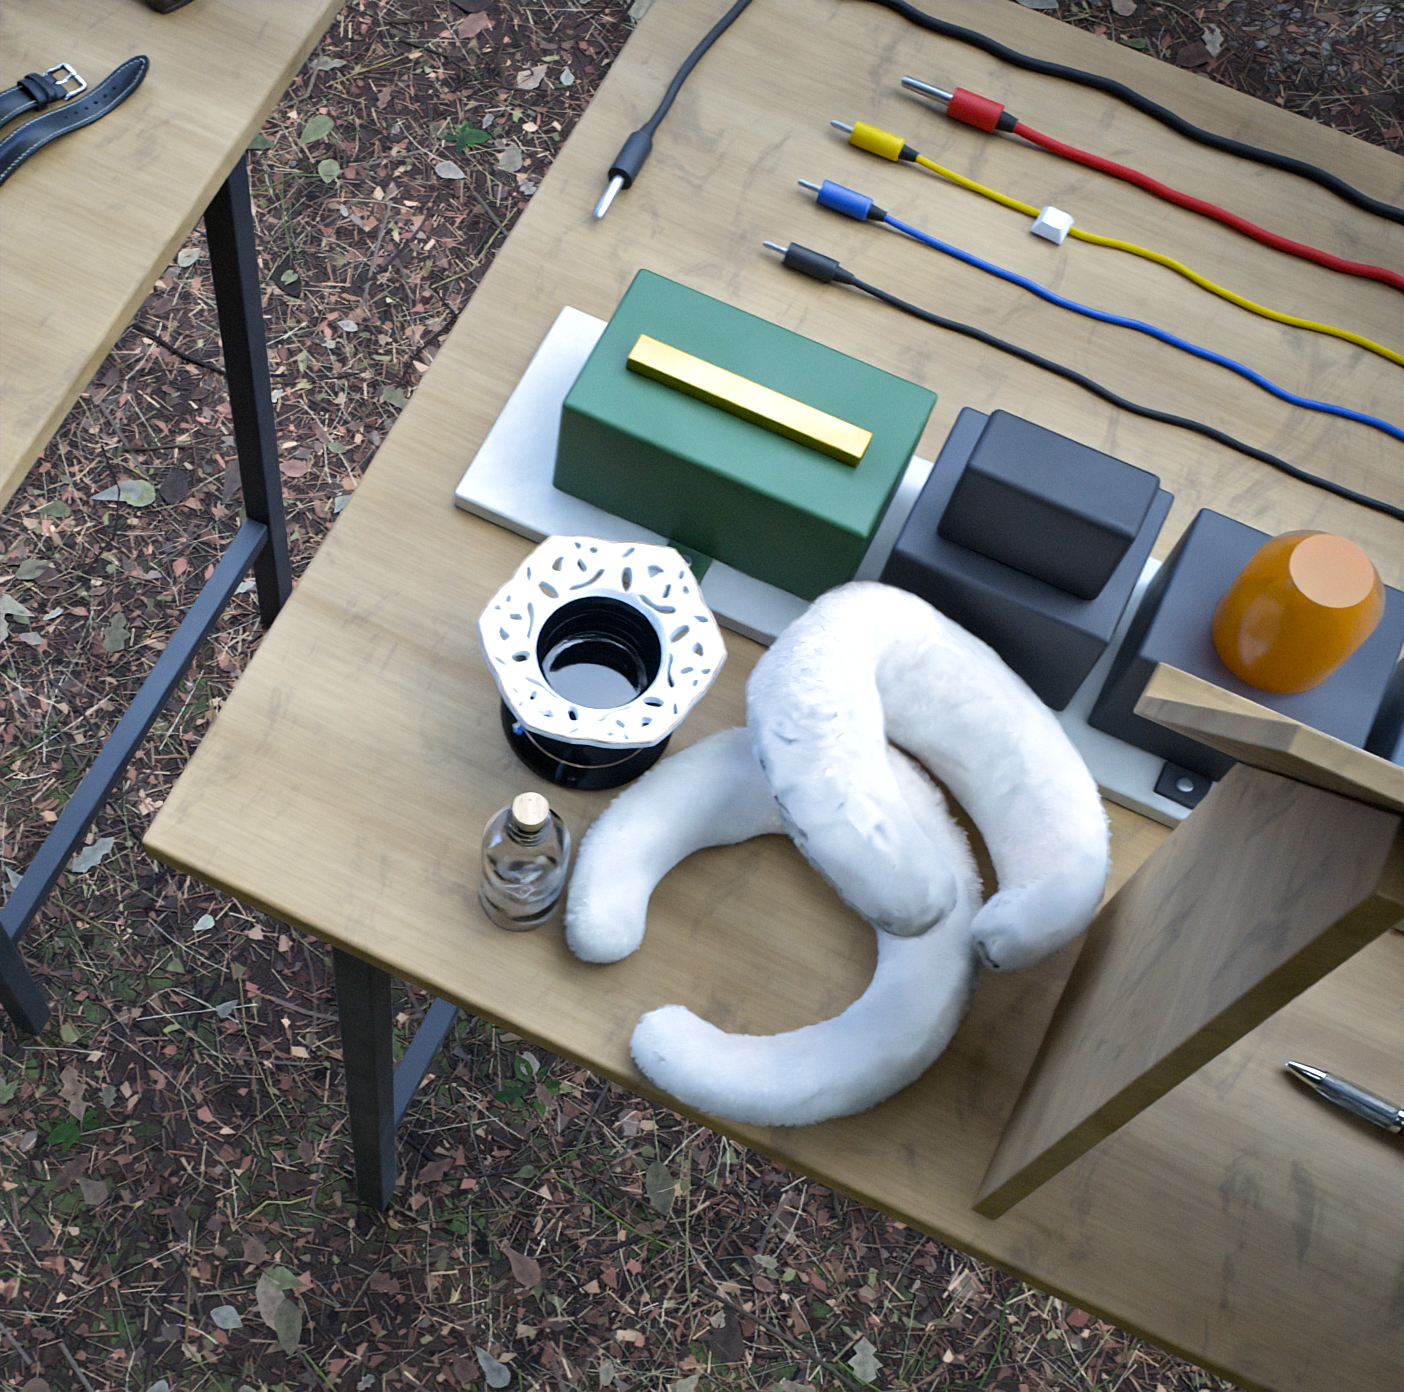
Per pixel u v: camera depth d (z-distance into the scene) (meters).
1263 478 1.001
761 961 0.912
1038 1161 0.786
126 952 1.711
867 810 0.788
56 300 1.023
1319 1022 0.907
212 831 0.928
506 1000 0.903
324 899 0.918
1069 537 0.849
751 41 1.087
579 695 0.921
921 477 0.984
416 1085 1.493
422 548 0.979
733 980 0.908
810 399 0.915
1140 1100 0.689
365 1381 1.597
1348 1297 0.866
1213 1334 0.859
